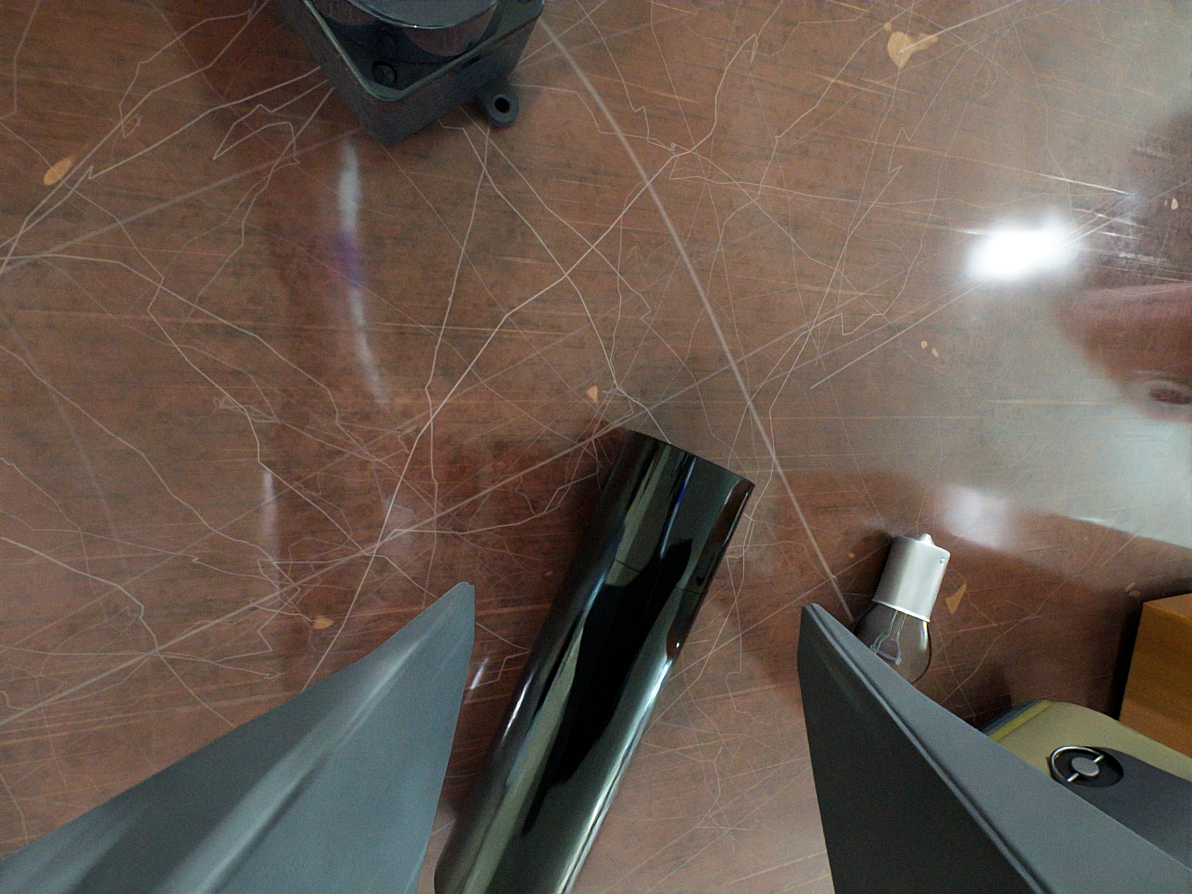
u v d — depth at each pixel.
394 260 0.120
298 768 0.057
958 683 0.206
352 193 0.115
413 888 0.084
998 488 0.196
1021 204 0.177
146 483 0.112
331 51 0.095
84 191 0.101
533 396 0.135
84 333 0.104
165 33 0.101
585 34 0.125
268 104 0.108
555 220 0.130
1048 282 0.187
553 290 0.132
